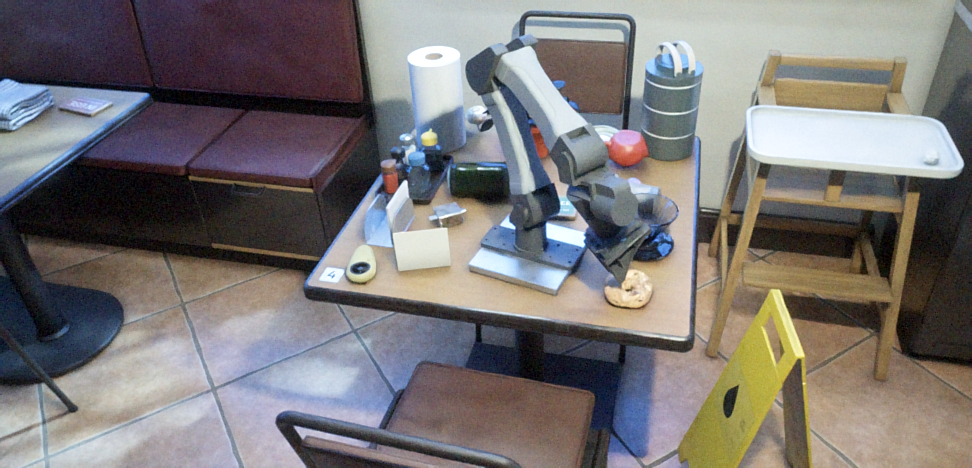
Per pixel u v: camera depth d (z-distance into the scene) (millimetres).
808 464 1556
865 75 2194
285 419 958
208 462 1958
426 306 1363
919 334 2034
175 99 2847
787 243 2566
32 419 2106
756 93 2147
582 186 1200
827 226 2383
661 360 2190
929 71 2143
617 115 2465
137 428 2063
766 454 1905
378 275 1437
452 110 1766
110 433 2052
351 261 1448
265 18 2486
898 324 2230
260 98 2746
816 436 1947
